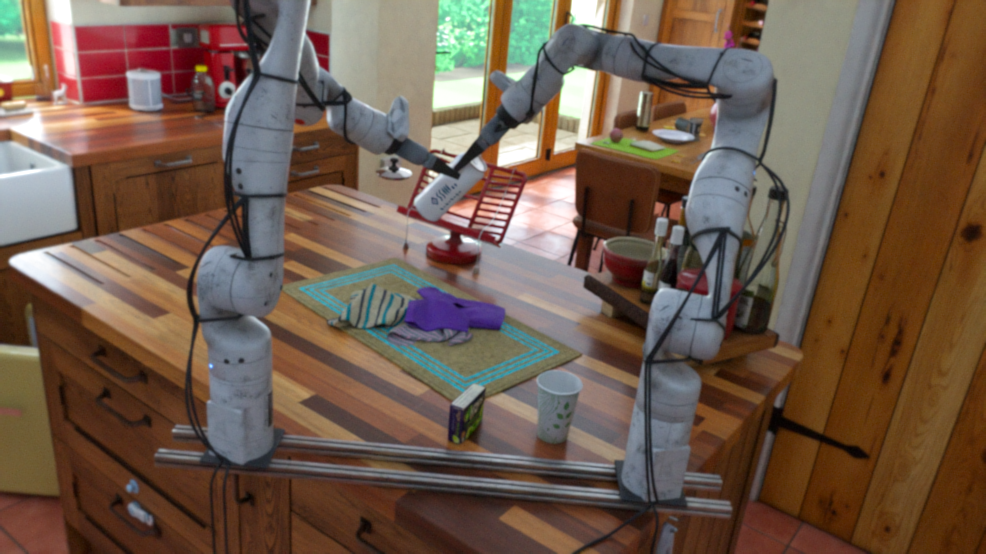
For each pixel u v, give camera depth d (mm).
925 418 2380
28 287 1838
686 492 1361
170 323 1677
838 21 2234
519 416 1477
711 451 1432
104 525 2061
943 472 2391
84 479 2036
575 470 1315
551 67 1446
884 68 2197
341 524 1399
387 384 1536
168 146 2948
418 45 4616
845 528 2624
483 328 1777
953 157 2155
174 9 3513
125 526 1983
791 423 2634
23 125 2941
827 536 2657
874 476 2519
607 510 1256
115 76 3390
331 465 1261
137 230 2125
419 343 1690
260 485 1528
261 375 1202
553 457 1370
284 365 1564
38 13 3262
